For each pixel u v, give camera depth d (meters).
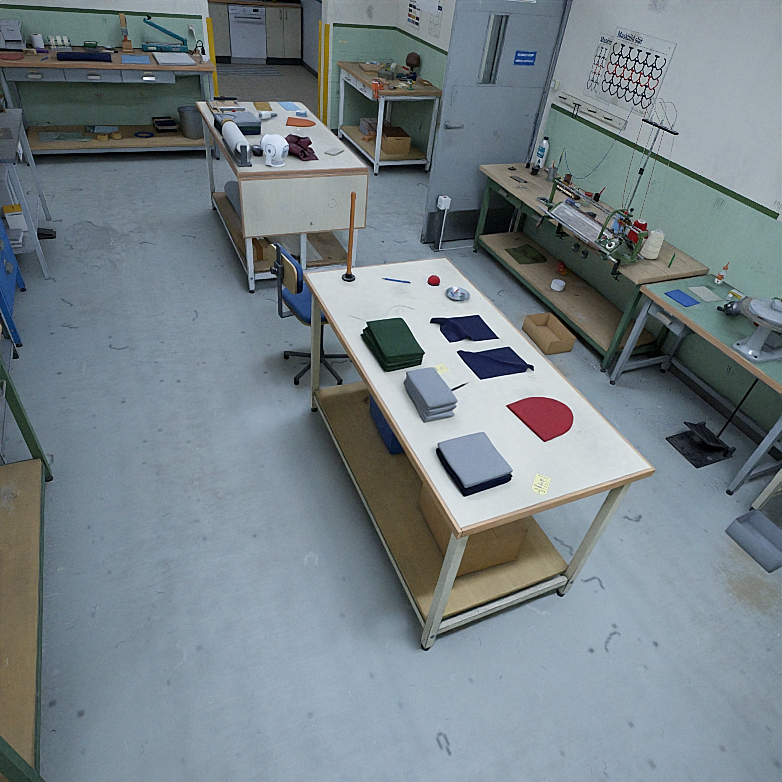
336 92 6.875
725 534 2.924
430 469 1.860
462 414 2.084
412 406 2.088
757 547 2.786
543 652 2.342
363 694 2.142
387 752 2.003
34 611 2.077
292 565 2.522
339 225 4.032
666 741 2.131
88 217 4.809
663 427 3.521
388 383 2.174
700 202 3.545
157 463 2.877
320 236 4.630
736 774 2.070
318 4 8.748
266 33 9.386
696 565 2.756
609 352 3.794
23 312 3.710
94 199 5.081
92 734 1.949
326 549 2.602
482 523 1.717
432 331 2.477
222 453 2.974
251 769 1.921
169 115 6.317
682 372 3.896
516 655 2.320
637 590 2.614
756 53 3.079
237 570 2.474
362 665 2.223
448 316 2.584
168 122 6.090
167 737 1.966
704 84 3.378
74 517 2.588
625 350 3.628
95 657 2.139
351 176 3.845
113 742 1.937
